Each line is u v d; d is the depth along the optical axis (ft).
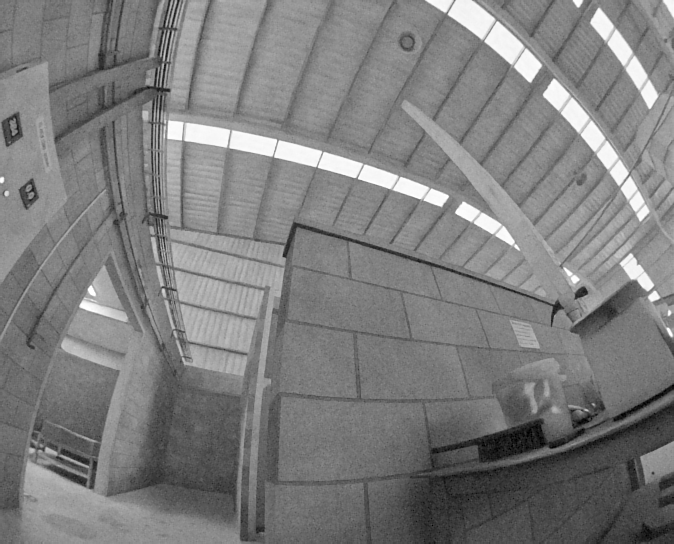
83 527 2.200
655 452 3.338
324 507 1.347
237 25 14.125
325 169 27.044
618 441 0.580
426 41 17.100
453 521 1.206
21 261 2.601
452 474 1.265
